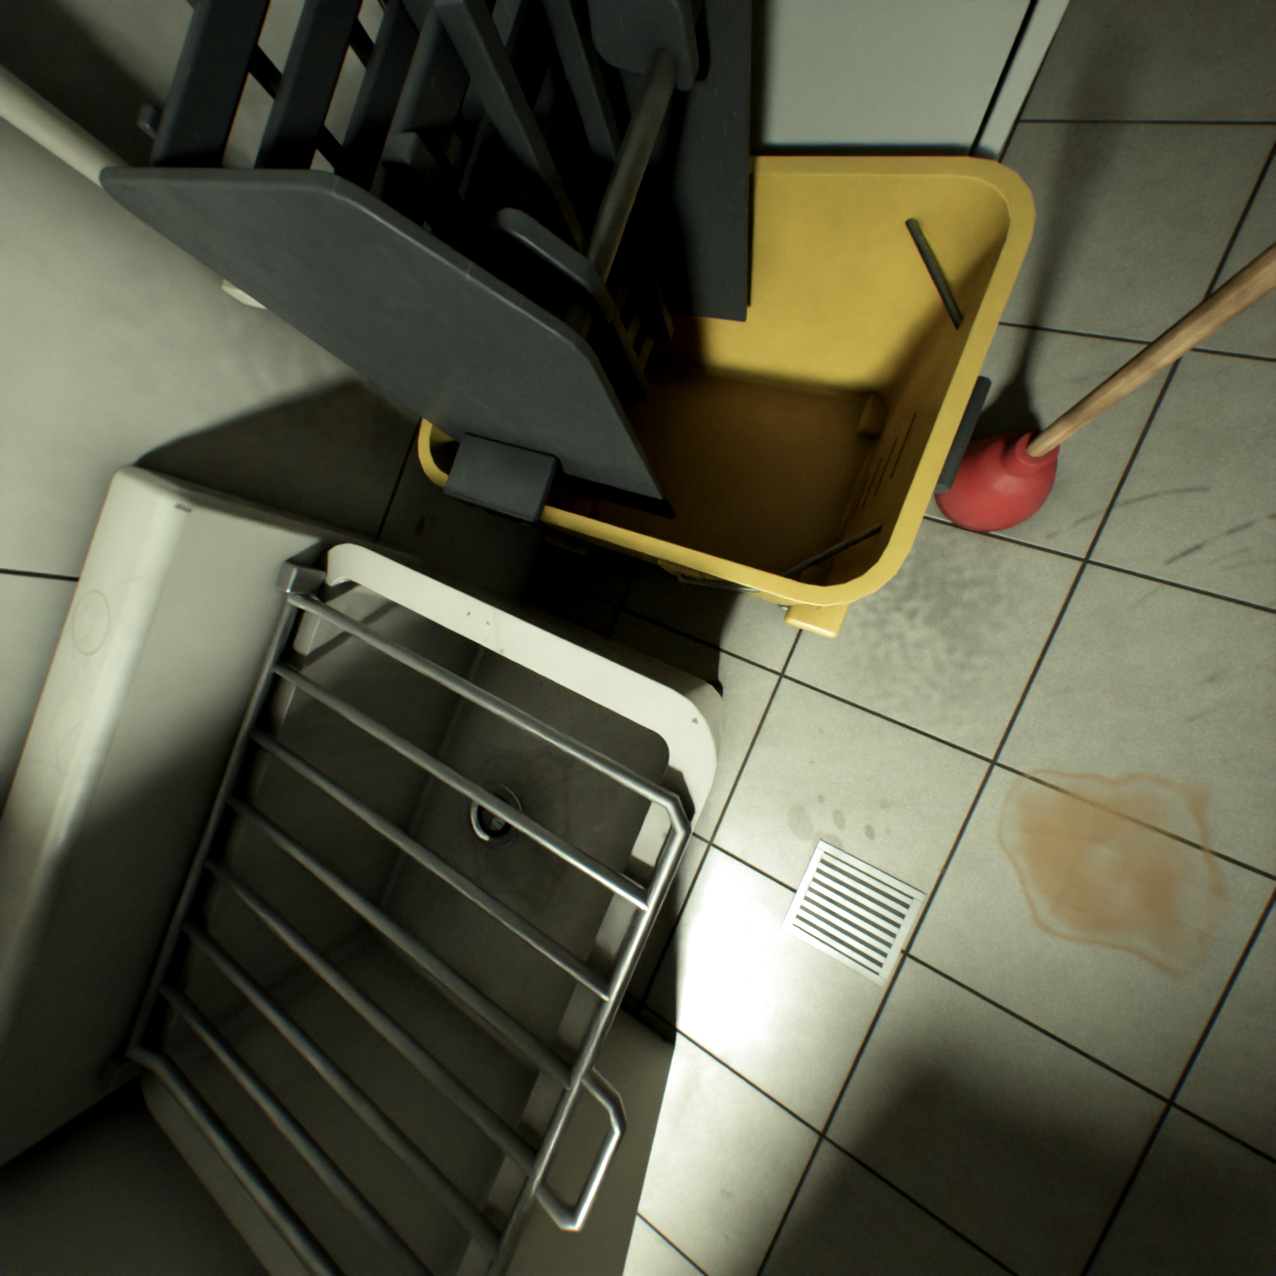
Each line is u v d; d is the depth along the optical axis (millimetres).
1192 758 513
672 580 722
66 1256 321
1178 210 553
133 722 292
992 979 556
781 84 344
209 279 300
